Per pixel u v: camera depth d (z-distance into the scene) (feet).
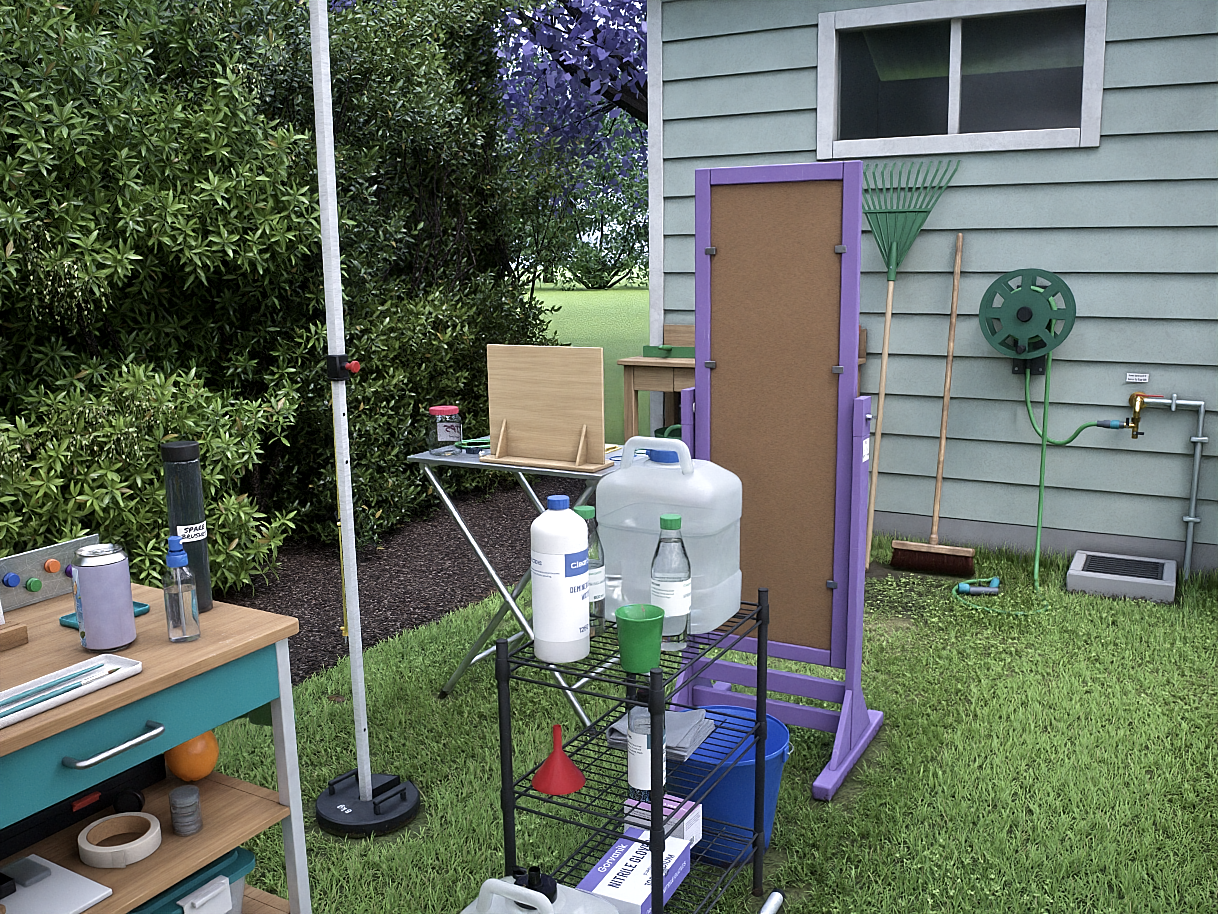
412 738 8.960
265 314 15.150
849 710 8.212
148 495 11.105
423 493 17.692
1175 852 7.020
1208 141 11.951
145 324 12.944
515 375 8.876
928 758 8.451
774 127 14.393
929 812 7.611
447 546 15.015
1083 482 13.254
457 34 18.431
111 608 4.243
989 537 13.948
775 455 8.303
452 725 9.133
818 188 7.770
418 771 8.314
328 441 16.588
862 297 14.216
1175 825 7.247
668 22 14.850
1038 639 11.068
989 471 13.800
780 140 14.372
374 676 10.220
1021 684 9.910
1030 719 9.151
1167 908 6.406
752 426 8.354
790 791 7.928
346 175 13.220
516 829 7.363
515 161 18.942
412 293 16.776
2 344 10.816
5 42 9.343
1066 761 8.350
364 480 14.057
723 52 14.548
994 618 11.523
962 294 13.584
